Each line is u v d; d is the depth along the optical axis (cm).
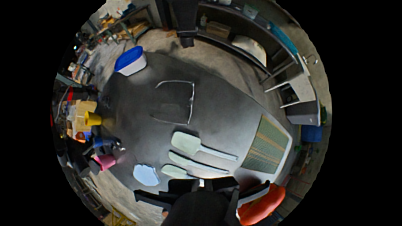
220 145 28.5
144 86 31.2
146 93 30.9
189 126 29.4
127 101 30.7
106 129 29.3
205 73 31.5
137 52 24.8
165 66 32.1
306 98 36.4
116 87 31.6
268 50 73.8
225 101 30.2
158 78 31.5
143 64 29.9
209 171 27.4
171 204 5.5
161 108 30.1
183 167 27.7
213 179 8.1
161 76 31.6
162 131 29.2
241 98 30.3
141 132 29.2
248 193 5.6
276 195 9.1
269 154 27.1
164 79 31.4
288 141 27.4
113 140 28.8
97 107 30.7
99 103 31.0
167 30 120.4
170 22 103.9
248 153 27.8
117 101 30.8
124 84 31.6
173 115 29.8
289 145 27.0
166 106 30.2
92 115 23.1
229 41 81.4
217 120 29.5
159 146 28.6
